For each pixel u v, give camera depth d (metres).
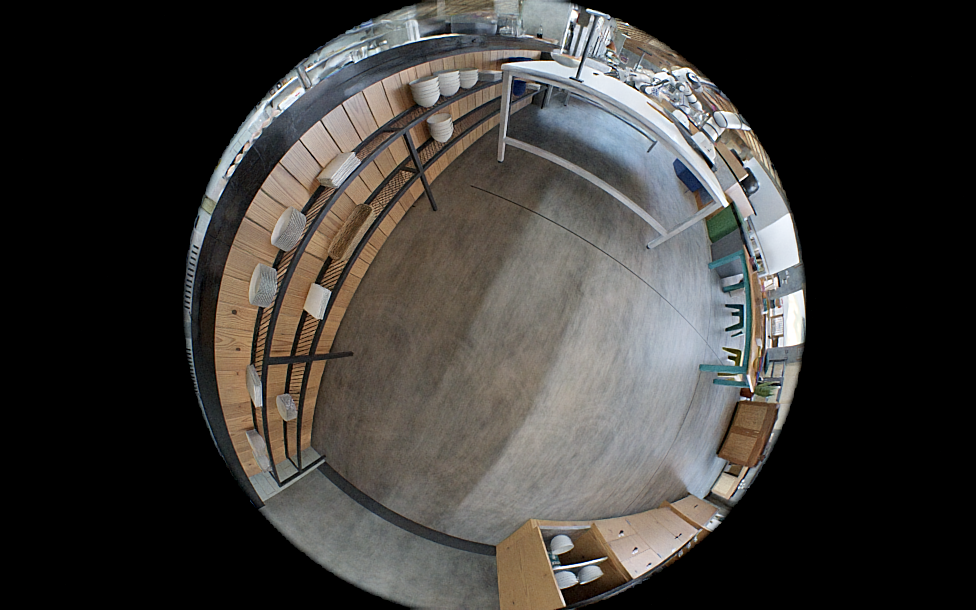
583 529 0.520
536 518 0.660
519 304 0.884
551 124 1.184
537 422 0.792
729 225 0.728
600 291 0.913
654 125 0.310
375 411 0.762
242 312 0.206
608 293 0.913
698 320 0.921
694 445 0.724
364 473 0.671
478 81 0.522
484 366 0.830
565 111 1.280
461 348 0.840
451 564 0.312
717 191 0.296
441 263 0.904
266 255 0.272
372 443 0.724
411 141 0.482
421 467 0.719
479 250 0.922
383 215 0.608
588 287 0.913
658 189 1.126
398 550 0.289
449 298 0.876
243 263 0.178
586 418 0.798
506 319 0.870
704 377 0.844
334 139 0.291
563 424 0.792
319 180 0.328
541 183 1.020
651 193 1.099
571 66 0.400
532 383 0.824
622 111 0.354
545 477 0.731
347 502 0.454
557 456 0.758
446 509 0.662
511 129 1.131
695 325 0.913
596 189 1.042
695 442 0.730
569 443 0.772
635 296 0.919
